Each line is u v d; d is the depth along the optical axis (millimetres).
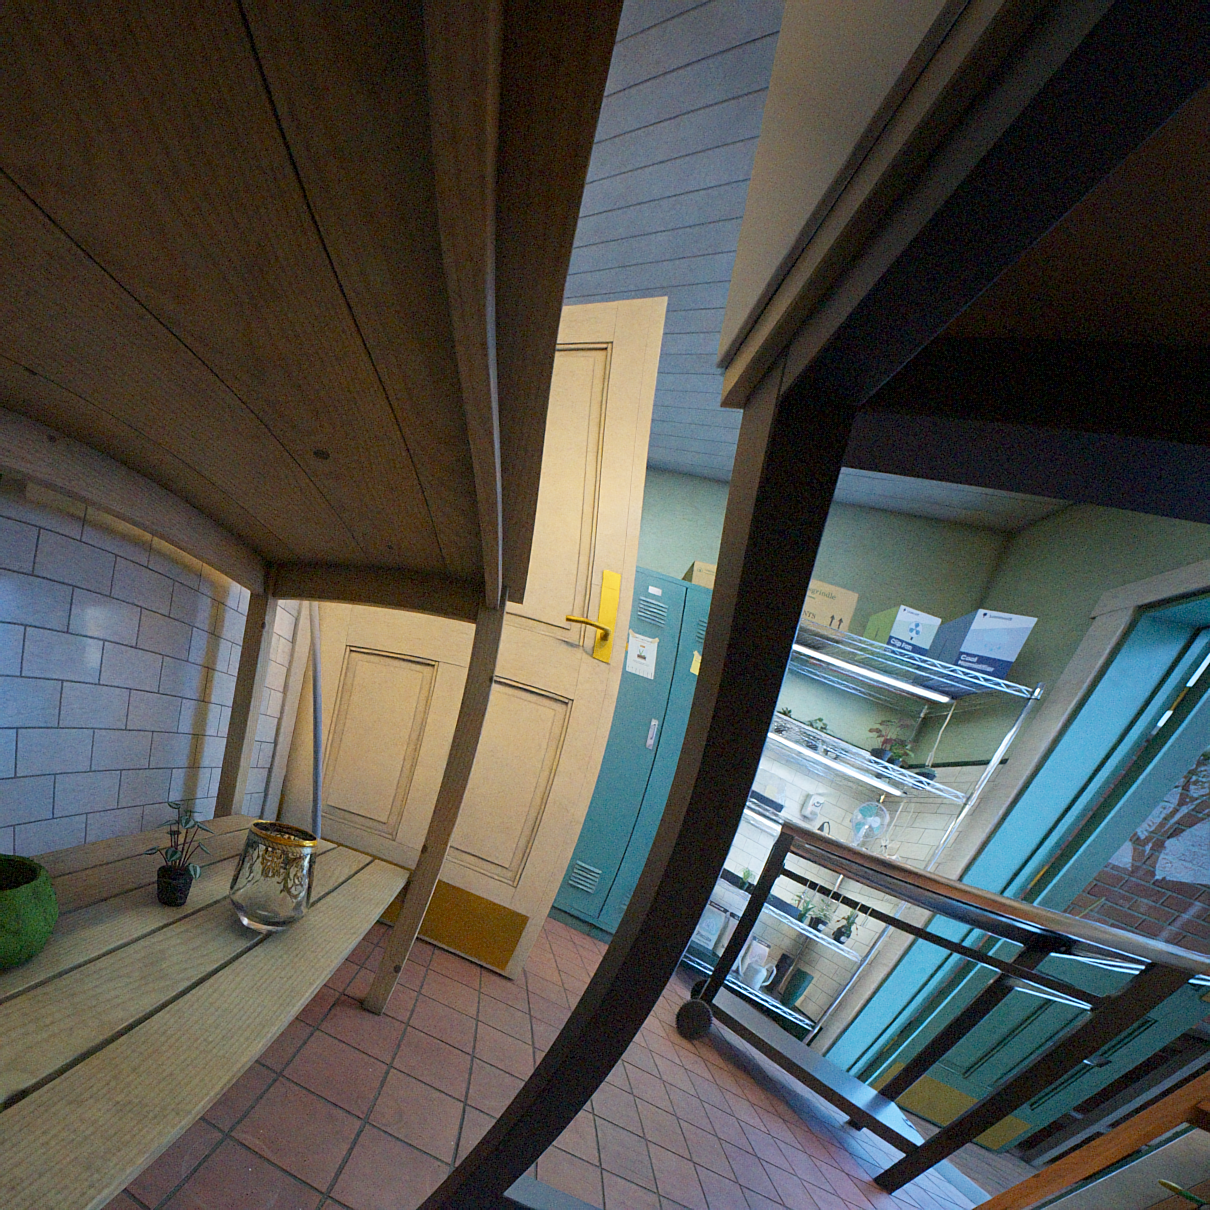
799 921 778
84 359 181
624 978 180
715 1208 332
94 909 436
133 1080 247
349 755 1193
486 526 284
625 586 540
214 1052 278
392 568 569
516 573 411
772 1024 685
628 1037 182
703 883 136
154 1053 270
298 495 409
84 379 208
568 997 1011
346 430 248
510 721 882
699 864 136
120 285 107
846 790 635
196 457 352
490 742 934
